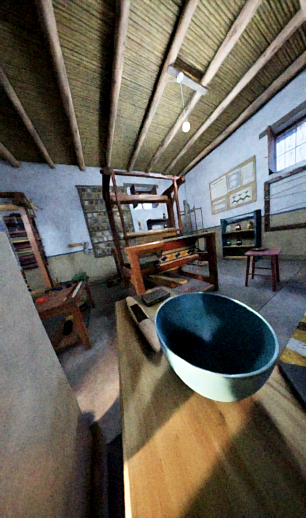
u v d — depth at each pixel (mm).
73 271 2508
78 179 2394
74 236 2459
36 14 804
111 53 1045
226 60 1214
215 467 114
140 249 924
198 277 1678
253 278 1563
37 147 1807
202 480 109
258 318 170
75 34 914
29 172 2043
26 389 194
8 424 153
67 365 804
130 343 298
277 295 1119
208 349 237
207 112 1752
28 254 2120
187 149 2359
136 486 112
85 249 2514
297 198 1709
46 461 190
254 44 1125
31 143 1728
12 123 1426
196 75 1302
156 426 150
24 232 2072
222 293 1364
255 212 2042
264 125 1819
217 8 902
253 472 108
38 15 773
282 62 1295
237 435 131
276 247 2068
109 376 686
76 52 1007
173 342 237
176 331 257
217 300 248
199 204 3362
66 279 2460
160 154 2363
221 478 108
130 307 435
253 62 1260
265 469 108
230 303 225
